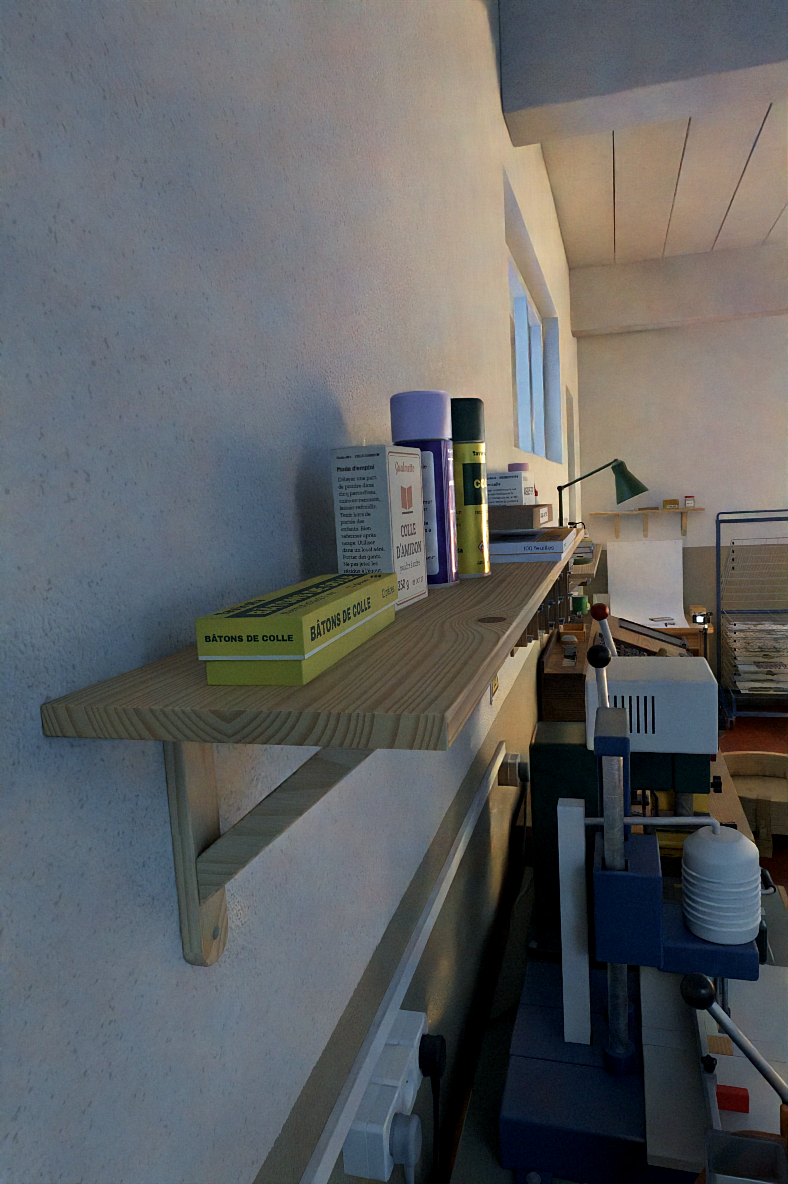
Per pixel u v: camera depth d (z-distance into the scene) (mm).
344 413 896
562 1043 1253
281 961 704
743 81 2141
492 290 2005
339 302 887
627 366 6277
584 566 3026
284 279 740
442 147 1445
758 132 3434
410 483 714
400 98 1162
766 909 1759
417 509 733
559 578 2518
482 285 1854
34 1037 410
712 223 4635
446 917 1352
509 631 559
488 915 1764
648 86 2142
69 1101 434
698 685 1505
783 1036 1218
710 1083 1073
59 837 431
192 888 537
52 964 424
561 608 2529
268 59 715
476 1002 1604
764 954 1525
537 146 3311
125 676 474
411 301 1202
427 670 444
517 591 759
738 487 6178
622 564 6474
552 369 4378
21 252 412
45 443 426
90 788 457
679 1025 1256
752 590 6251
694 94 2198
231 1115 610
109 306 483
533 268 3347
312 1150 764
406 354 1167
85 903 450
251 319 671
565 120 2311
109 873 472
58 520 435
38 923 414
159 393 534
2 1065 389
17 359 408
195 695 416
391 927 1035
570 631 3376
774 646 6182
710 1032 1236
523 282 3519
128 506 497
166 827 532
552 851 1669
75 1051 440
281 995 703
